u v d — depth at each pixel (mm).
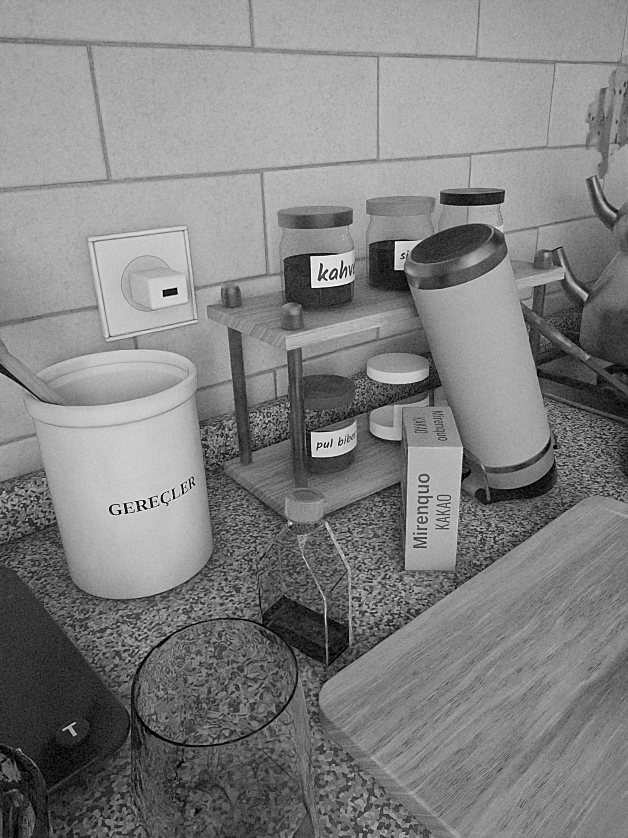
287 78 612
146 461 450
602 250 1024
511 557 496
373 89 674
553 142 872
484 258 471
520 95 806
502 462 569
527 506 590
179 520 485
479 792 323
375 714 368
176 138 567
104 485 448
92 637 456
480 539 546
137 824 331
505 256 486
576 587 462
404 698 378
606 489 613
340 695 382
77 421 425
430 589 490
